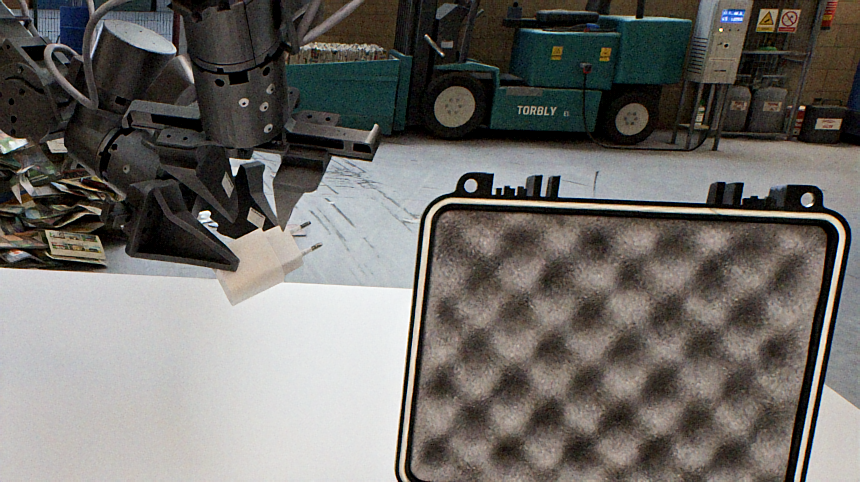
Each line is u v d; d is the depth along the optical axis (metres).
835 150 9.474
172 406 0.998
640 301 0.619
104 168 0.872
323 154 0.691
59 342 1.168
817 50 10.247
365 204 6.784
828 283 0.595
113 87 0.837
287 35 0.695
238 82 0.647
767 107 9.984
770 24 9.679
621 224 0.608
